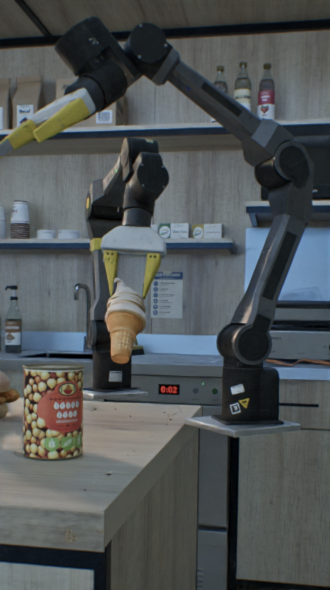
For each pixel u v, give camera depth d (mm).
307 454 2340
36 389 784
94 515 587
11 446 867
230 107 993
